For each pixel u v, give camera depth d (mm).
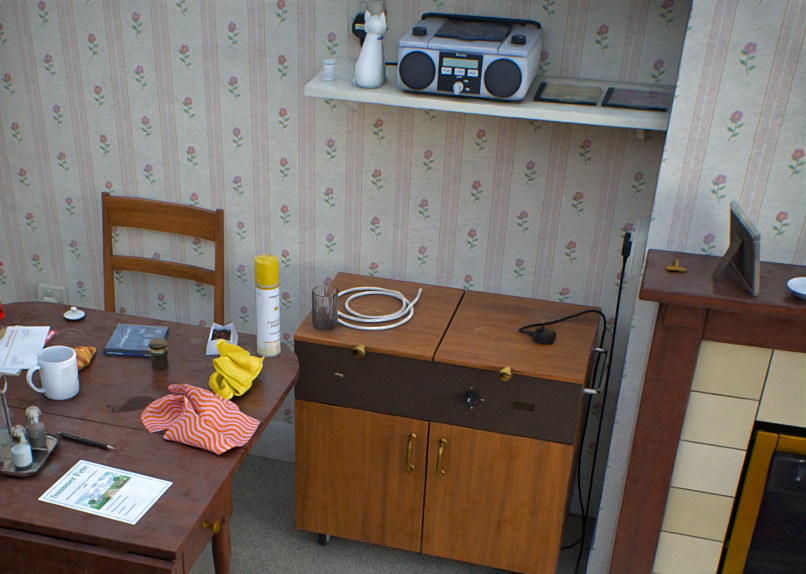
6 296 3663
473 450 2911
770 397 2614
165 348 2655
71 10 3101
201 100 3124
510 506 2969
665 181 2535
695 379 2642
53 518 2189
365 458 3021
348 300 3028
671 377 2630
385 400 2907
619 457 2927
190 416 2399
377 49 2702
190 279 3357
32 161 3377
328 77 2776
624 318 3103
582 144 2894
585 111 2601
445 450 2935
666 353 2603
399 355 2822
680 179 2524
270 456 3690
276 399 2570
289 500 3501
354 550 3302
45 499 2238
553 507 2932
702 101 2430
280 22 2953
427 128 2984
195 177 3250
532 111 2615
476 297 3069
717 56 2379
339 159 3097
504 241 3084
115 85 3175
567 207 2988
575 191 2960
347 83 2762
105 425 2466
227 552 2486
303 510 3176
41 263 3557
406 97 2680
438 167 3030
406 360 2828
